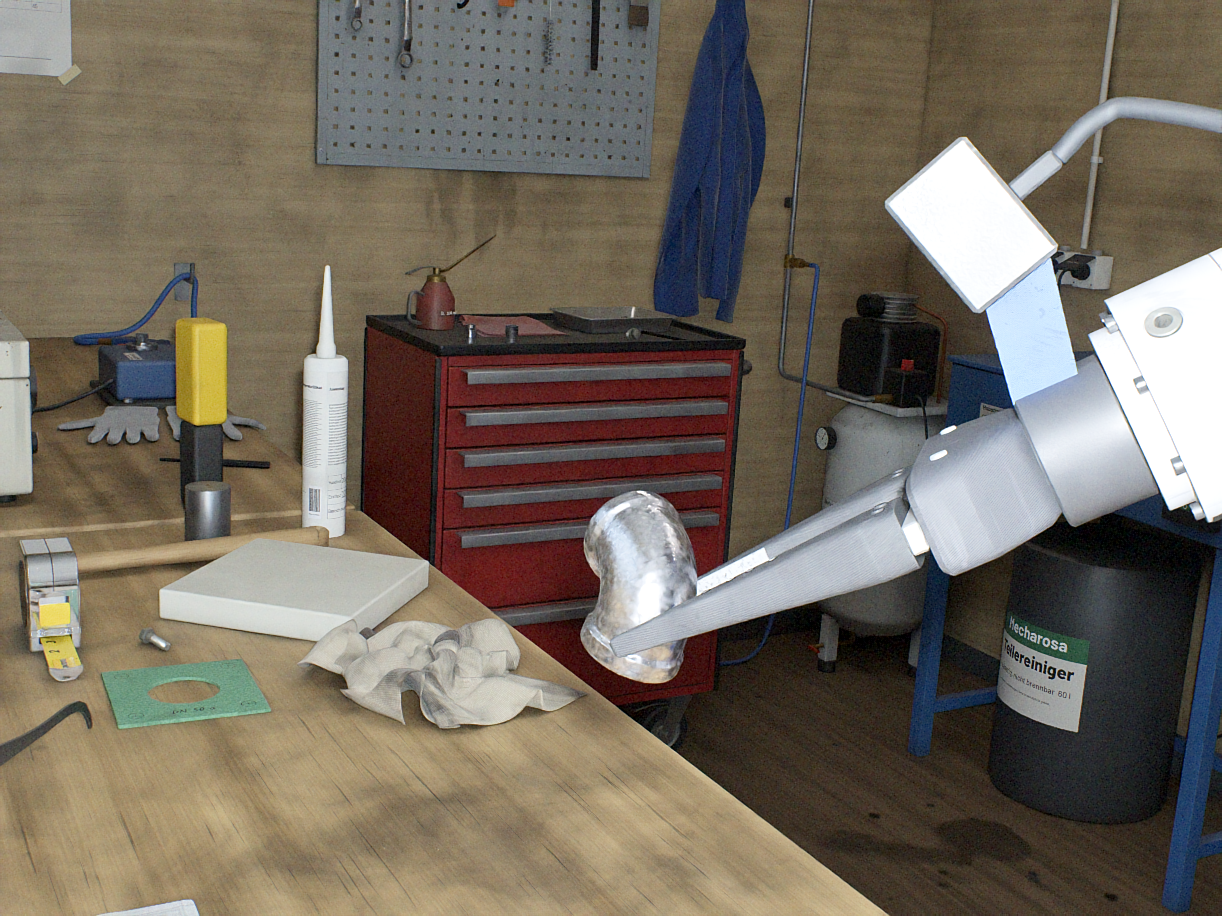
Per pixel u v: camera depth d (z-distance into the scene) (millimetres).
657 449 3005
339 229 3293
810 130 3827
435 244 3409
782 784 3189
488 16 3329
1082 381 469
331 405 1684
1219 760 3137
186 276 3094
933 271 3984
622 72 3517
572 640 3051
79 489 1866
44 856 964
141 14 2999
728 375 3046
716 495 3142
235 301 3219
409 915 919
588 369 2887
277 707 1226
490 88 3369
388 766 1127
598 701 1279
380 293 3372
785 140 3797
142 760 1113
